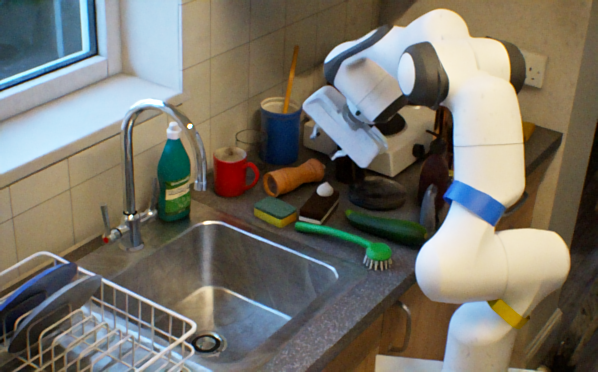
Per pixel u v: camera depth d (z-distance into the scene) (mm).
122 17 2154
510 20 2608
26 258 1726
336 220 2156
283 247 2041
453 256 1469
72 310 1703
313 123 2427
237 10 2220
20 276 1881
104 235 1928
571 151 2749
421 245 2082
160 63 2143
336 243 2069
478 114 1471
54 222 1918
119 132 2011
